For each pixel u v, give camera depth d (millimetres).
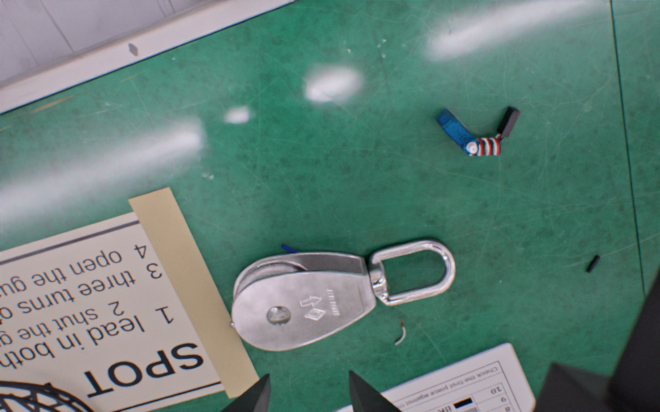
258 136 306
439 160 319
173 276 341
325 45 287
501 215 338
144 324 356
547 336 382
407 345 378
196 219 326
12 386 366
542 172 327
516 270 356
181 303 350
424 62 294
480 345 382
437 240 338
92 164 307
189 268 339
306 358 377
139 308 350
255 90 295
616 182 333
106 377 372
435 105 305
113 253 332
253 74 291
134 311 351
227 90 294
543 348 387
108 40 303
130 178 312
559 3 285
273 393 389
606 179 332
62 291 341
